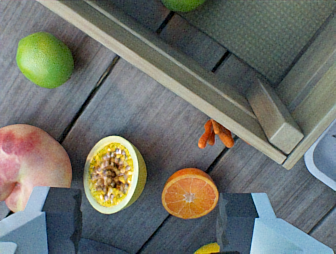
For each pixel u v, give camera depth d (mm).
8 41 486
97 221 567
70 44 488
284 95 469
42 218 141
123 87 506
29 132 473
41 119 518
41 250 143
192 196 531
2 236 127
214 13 465
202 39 479
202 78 439
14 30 482
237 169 544
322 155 535
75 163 538
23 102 510
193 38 479
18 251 134
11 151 453
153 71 367
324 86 410
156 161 539
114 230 572
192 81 401
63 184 476
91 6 395
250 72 493
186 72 414
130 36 393
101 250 554
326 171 530
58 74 454
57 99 510
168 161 539
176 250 584
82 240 564
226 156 538
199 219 568
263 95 452
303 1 462
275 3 462
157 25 474
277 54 481
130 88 507
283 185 553
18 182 474
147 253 585
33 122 519
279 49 479
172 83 370
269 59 483
